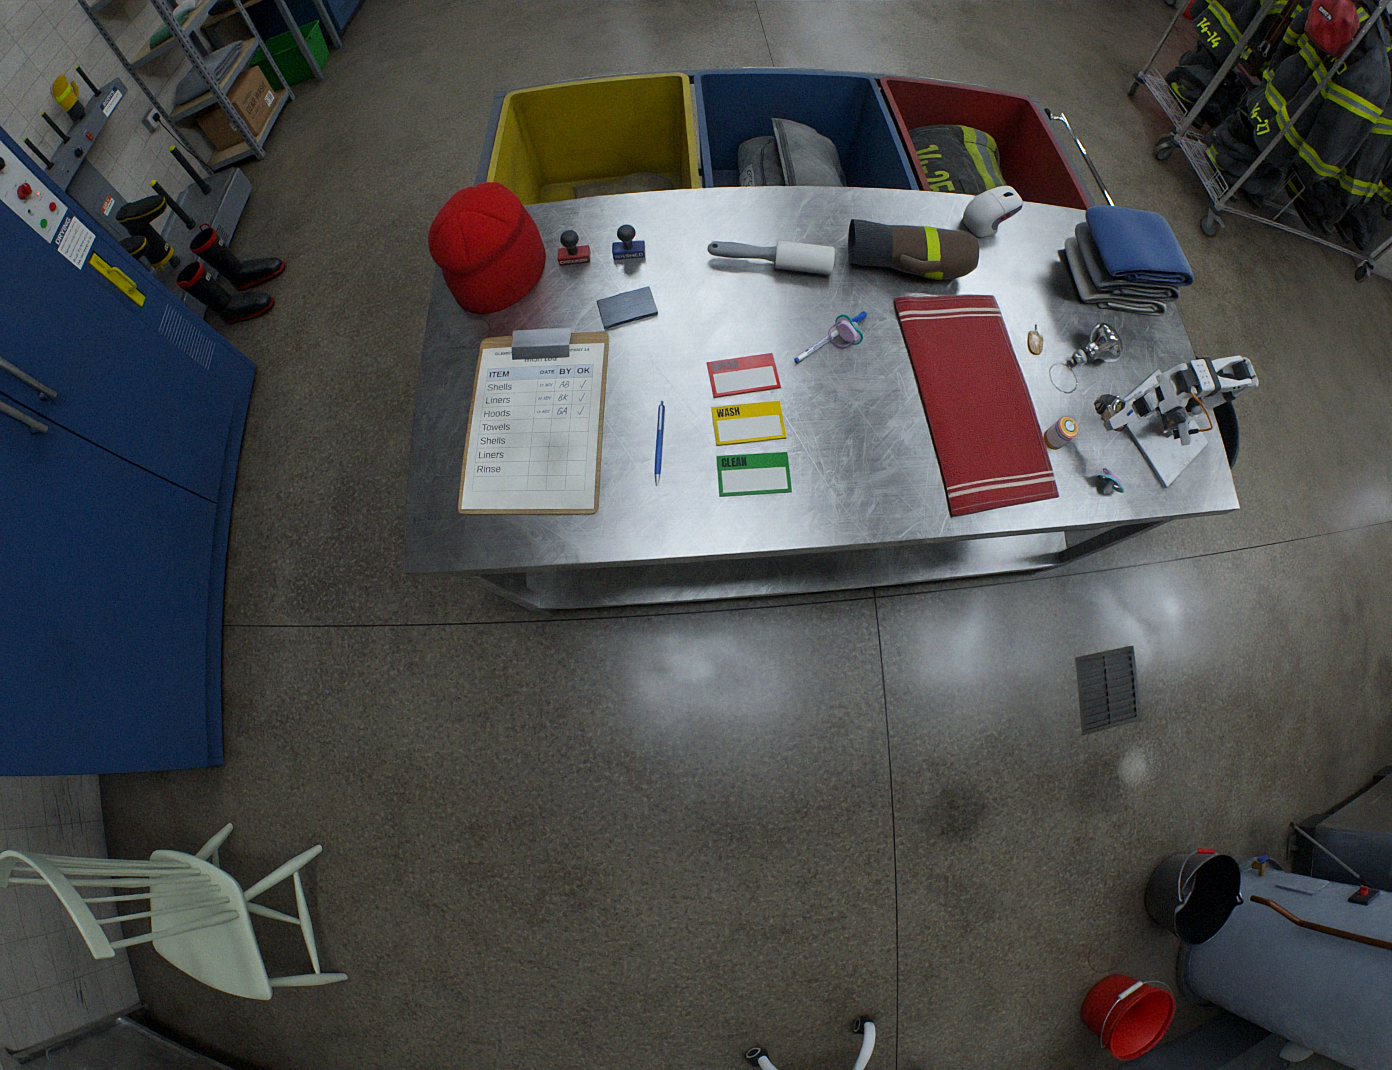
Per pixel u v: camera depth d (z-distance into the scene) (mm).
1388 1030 452
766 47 2503
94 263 1075
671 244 1074
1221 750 1646
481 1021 1439
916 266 1000
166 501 1458
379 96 2464
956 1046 1409
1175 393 779
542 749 1690
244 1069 1271
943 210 1109
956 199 1120
